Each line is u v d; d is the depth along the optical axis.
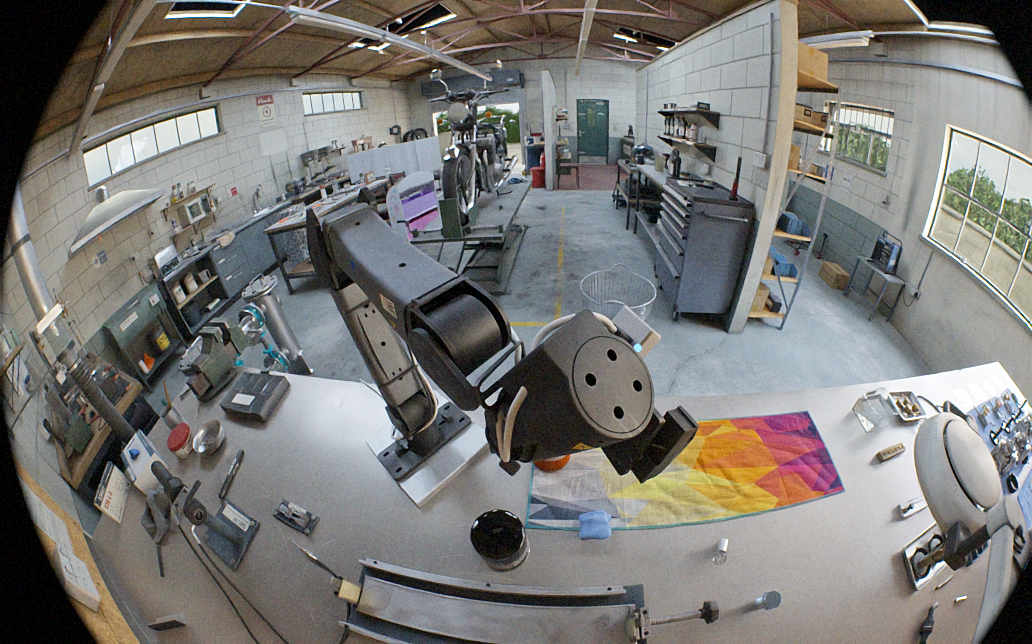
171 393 1.755
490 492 0.502
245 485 0.454
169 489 0.252
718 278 2.037
